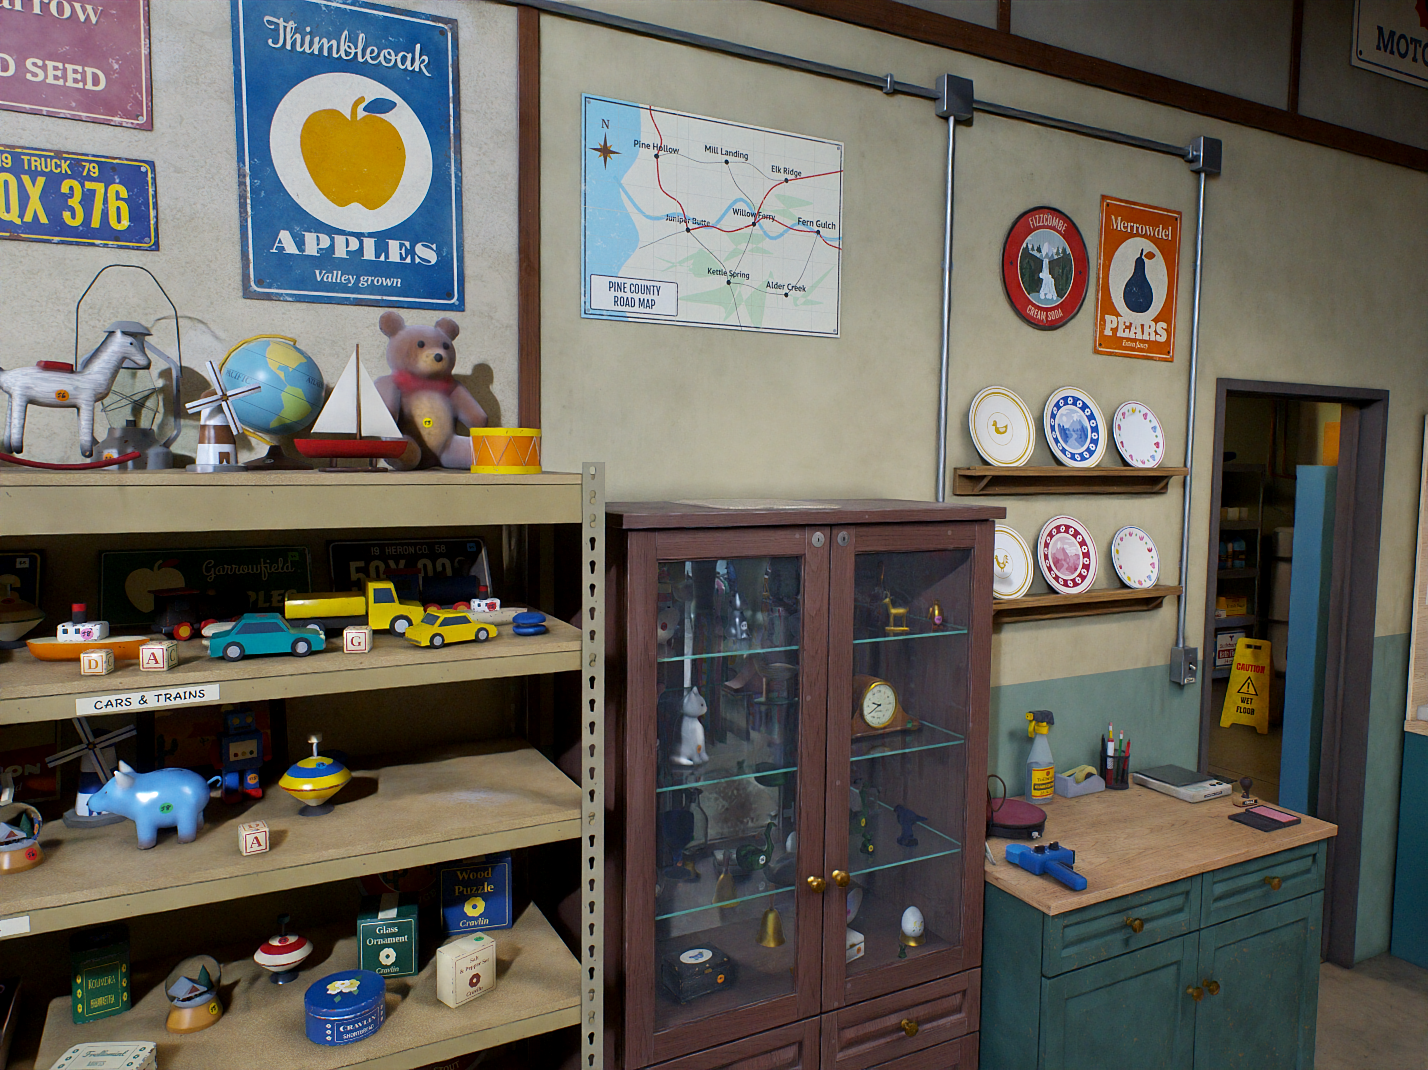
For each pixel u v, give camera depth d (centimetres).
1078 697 285.9
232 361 161.5
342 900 193.9
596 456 211.9
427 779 176.0
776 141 226.3
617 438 213.9
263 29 176.4
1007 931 223.1
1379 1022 325.6
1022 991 219.4
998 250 259.9
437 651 150.2
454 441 177.0
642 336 214.9
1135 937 225.2
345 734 192.0
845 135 235.4
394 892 177.9
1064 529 277.7
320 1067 146.0
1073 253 271.5
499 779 176.4
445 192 193.0
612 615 179.9
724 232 221.8
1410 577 362.4
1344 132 322.5
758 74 223.4
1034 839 245.1
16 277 162.6
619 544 176.1
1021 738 276.5
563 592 203.8
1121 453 280.8
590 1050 165.9
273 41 177.3
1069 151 269.1
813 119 230.9
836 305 237.1
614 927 182.8
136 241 169.8
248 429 180.3
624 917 178.8
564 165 204.1
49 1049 148.3
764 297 227.8
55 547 167.8
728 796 186.8
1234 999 244.4
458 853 153.3
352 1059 148.1
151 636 159.5
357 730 193.0
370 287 187.9
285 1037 152.0
